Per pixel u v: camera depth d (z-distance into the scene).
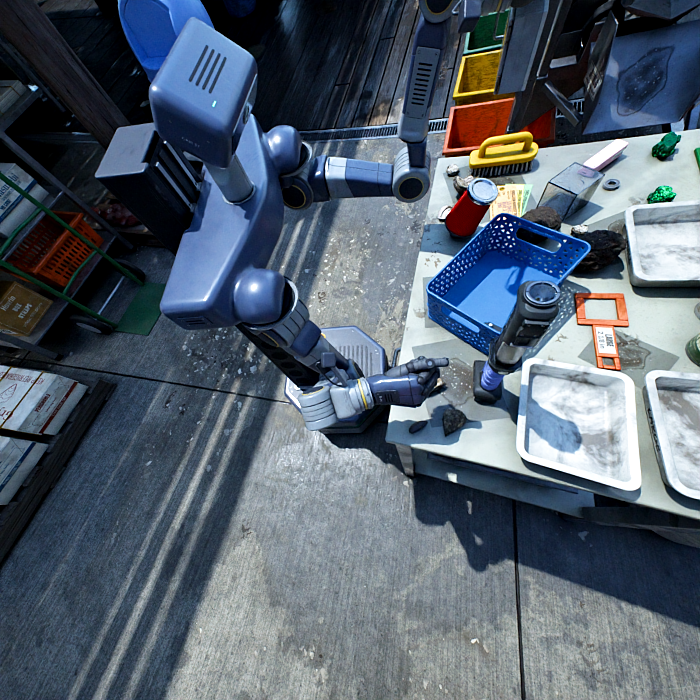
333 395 0.560
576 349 0.695
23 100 3.390
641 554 1.205
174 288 0.555
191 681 1.301
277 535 1.441
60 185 2.080
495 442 0.644
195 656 1.329
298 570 1.369
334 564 1.351
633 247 0.724
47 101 3.902
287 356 1.144
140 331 2.147
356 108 2.794
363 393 0.552
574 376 0.649
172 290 0.553
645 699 1.077
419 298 0.829
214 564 1.447
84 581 1.536
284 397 1.730
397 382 0.539
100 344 2.168
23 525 1.684
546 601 1.193
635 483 0.544
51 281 2.161
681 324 0.681
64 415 1.780
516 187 0.921
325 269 2.088
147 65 1.853
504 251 0.840
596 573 1.202
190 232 0.613
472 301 0.785
